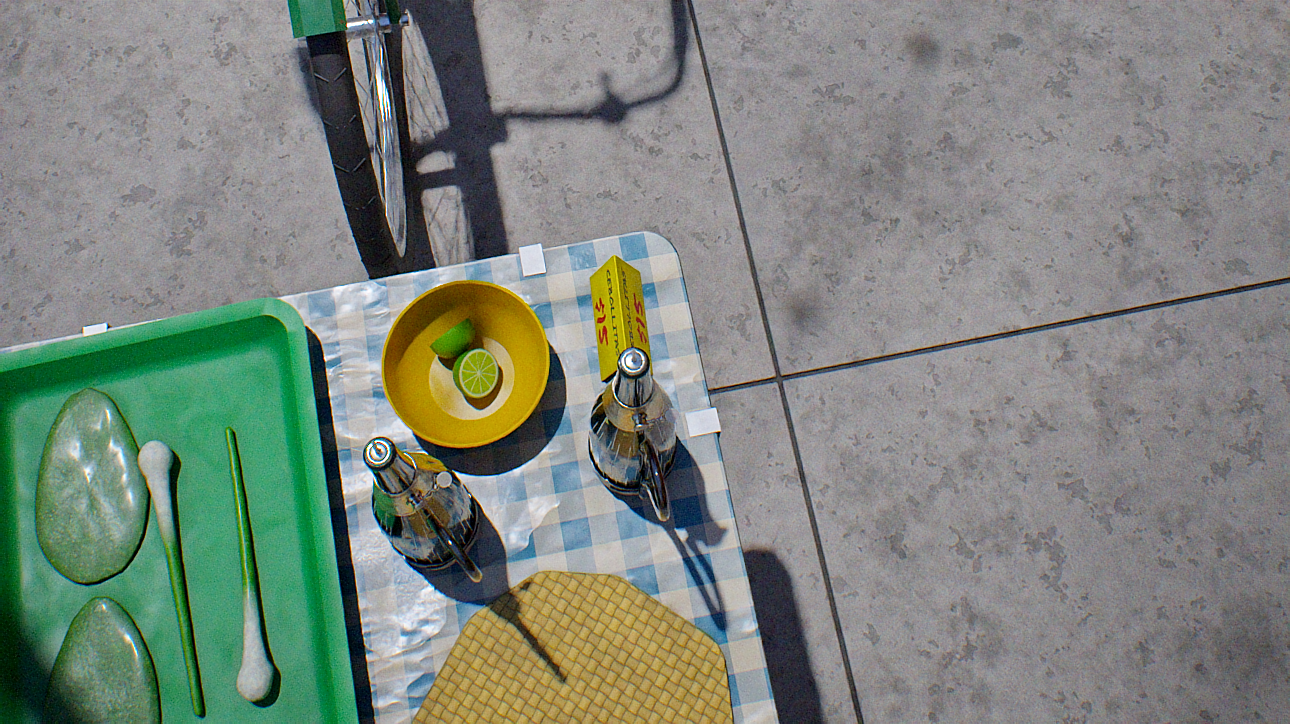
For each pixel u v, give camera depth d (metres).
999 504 1.942
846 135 2.170
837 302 2.060
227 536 1.172
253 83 2.205
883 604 1.887
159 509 1.166
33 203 2.121
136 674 1.120
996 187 2.135
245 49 2.229
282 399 1.219
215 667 1.130
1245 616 1.882
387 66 2.148
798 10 2.260
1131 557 1.913
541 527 1.179
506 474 1.197
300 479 1.186
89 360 1.207
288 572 1.160
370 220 1.622
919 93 2.200
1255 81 2.210
